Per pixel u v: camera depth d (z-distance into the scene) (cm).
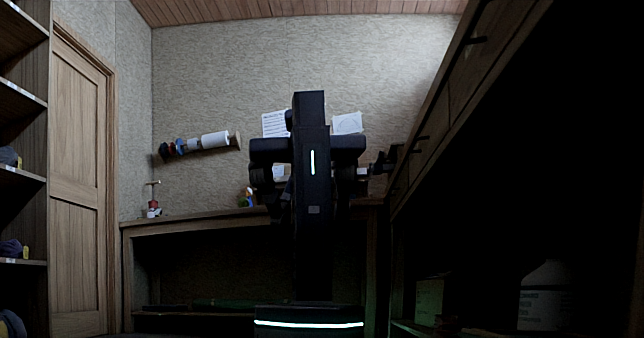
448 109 72.0
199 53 266.4
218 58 259.7
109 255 258.3
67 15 192.3
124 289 267.2
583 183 97.3
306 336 140.5
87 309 246.5
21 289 162.4
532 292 79.0
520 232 139.0
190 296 298.2
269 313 151.5
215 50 259.8
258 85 248.4
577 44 38.8
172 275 303.9
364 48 210.2
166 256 304.4
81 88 221.8
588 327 95.7
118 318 265.7
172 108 284.5
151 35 284.4
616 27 35.0
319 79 227.4
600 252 90.8
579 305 72.0
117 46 241.3
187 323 302.4
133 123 269.1
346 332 139.4
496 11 45.9
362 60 212.1
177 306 261.9
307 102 135.8
